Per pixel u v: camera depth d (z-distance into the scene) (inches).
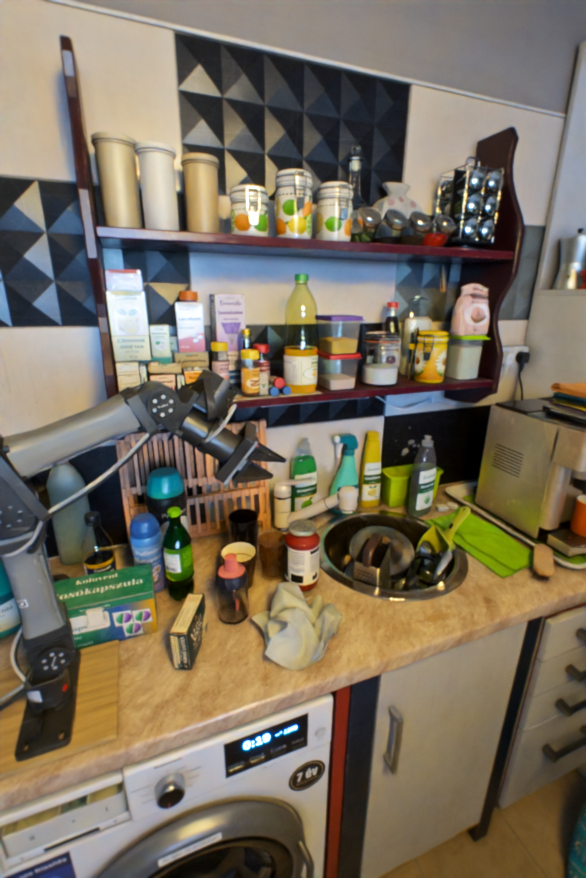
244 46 35.92
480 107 45.23
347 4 37.93
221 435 27.31
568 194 52.00
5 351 36.25
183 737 26.50
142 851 28.42
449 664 36.15
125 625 32.72
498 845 49.49
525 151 48.92
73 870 27.85
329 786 36.20
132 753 25.38
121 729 26.29
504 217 43.93
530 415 45.17
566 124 49.36
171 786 27.34
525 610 36.74
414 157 44.26
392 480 52.50
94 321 38.22
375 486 53.48
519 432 46.55
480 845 49.48
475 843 49.65
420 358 45.07
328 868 39.69
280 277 42.99
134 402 23.92
